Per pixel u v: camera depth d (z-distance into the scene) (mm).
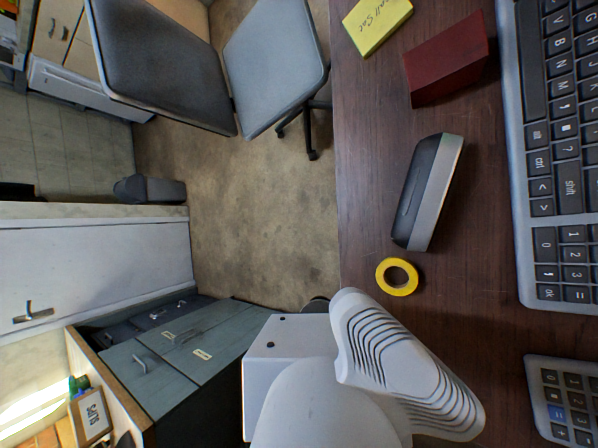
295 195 1284
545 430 231
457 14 249
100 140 2342
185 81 703
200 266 1975
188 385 761
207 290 1944
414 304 305
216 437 805
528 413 246
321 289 1239
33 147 1936
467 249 264
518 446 254
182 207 1951
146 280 1703
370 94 312
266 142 1376
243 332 1107
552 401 224
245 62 804
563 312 223
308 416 79
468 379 276
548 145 207
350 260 354
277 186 1357
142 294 1679
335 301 107
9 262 1140
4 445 1111
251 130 838
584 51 188
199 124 726
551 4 196
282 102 736
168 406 677
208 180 1779
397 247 311
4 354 1114
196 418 735
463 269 268
